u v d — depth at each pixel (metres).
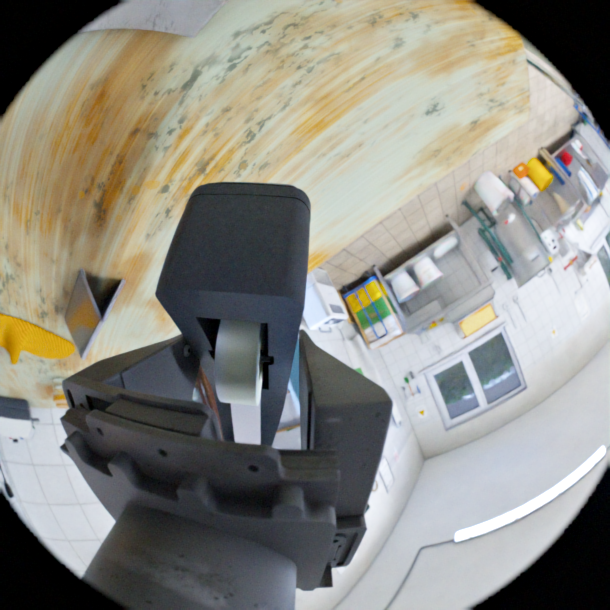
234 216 0.086
